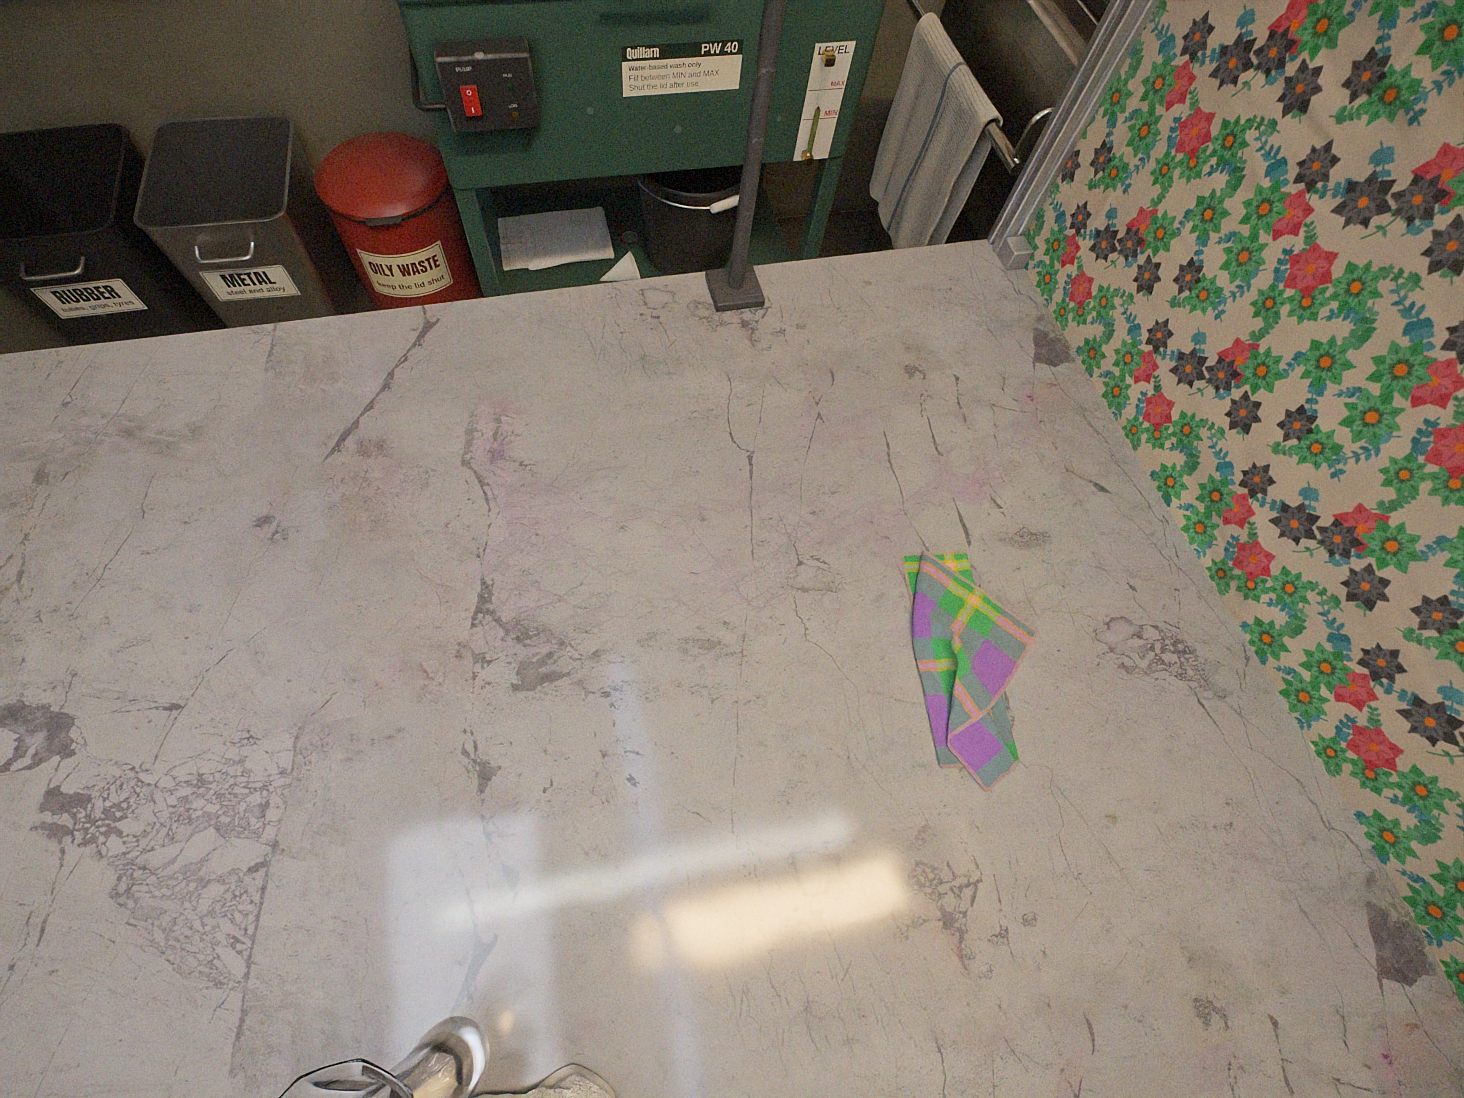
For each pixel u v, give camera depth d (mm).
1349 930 548
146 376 722
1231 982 528
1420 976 536
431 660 606
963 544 685
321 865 531
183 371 727
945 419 752
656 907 530
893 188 1243
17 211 1470
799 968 517
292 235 1420
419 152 1487
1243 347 608
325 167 1456
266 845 535
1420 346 484
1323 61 511
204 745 565
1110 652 642
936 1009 510
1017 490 716
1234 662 644
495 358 757
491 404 729
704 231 1500
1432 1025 522
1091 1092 493
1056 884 552
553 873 537
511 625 624
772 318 804
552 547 660
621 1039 492
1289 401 578
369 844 539
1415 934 550
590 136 1179
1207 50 594
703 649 623
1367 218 502
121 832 534
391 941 511
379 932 513
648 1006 502
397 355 752
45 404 700
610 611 634
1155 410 710
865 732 598
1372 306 508
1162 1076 499
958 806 575
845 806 570
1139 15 638
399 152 1471
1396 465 511
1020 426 754
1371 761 566
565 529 669
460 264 1643
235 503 663
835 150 1298
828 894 540
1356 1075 505
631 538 668
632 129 1183
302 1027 486
